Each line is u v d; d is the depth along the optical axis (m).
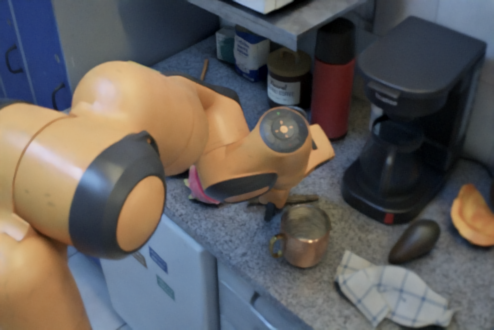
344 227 1.136
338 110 1.293
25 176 0.490
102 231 0.460
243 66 1.579
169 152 0.612
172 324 1.559
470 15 1.115
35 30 1.597
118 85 0.562
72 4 1.451
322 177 1.259
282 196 0.982
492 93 1.144
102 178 0.464
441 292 0.978
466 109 1.093
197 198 1.196
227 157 0.833
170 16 1.681
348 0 1.110
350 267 1.042
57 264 0.513
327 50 1.217
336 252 1.087
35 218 0.494
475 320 0.919
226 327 1.367
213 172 0.839
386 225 1.126
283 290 1.030
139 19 1.612
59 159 0.484
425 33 1.091
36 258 0.492
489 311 0.928
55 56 1.548
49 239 0.521
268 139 0.802
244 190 0.833
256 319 1.215
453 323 0.922
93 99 0.564
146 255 1.474
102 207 0.457
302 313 0.985
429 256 1.048
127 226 0.469
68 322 0.527
